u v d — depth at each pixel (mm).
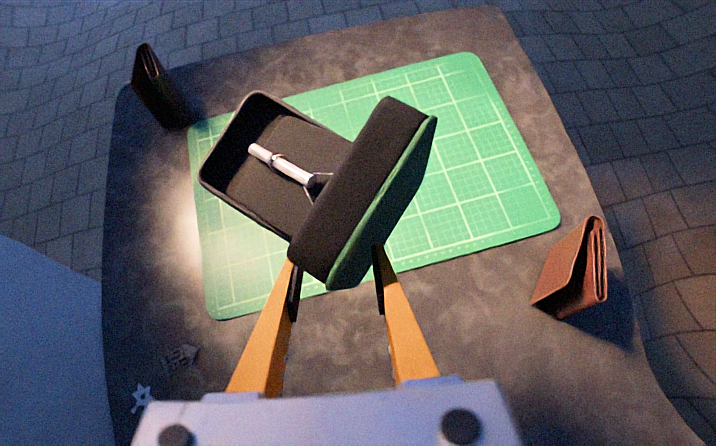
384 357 434
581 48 1915
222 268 487
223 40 2128
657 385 387
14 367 905
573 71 1855
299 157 215
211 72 616
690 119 1700
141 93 517
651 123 1711
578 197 483
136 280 495
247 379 94
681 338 1336
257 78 602
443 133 532
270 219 210
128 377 448
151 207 533
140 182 550
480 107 542
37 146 2016
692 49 1857
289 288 133
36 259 1062
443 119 540
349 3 2149
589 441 373
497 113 536
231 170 231
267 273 479
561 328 427
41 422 947
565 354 416
